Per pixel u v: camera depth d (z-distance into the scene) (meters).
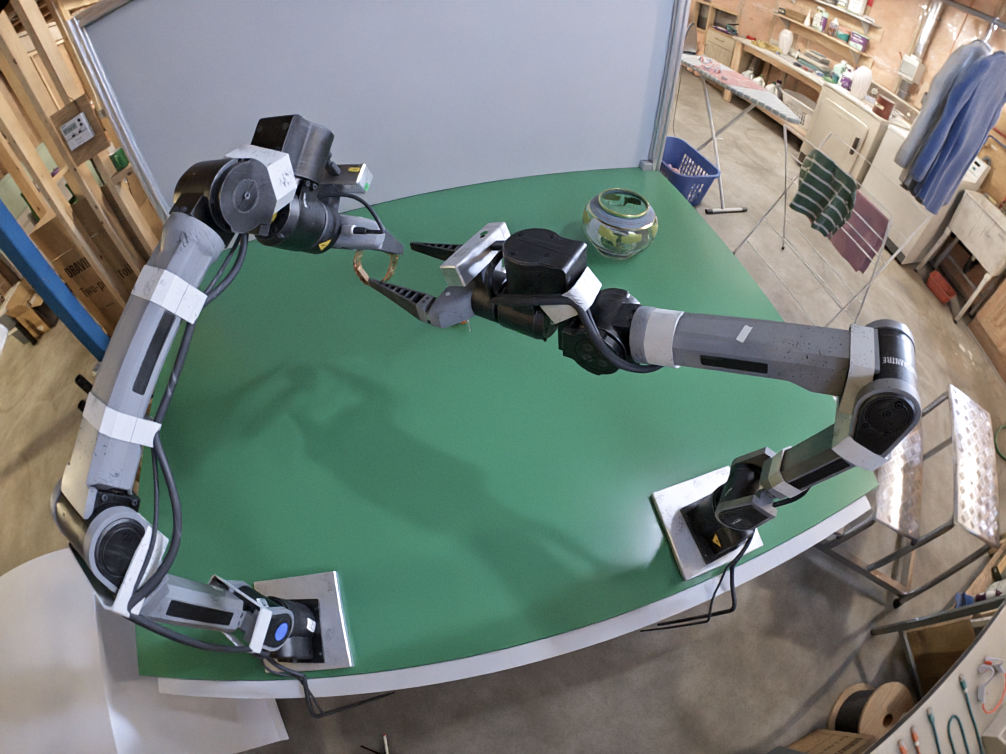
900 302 2.164
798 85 3.284
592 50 0.856
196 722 0.661
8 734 0.311
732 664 1.187
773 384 0.771
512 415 0.742
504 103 0.946
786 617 1.256
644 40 0.843
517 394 0.764
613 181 1.147
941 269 2.446
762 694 1.108
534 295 0.393
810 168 1.489
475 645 0.543
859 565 1.240
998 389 1.768
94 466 0.193
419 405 0.754
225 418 0.740
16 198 1.881
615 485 0.672
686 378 0.779
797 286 2.177
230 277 0.302
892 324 0.269
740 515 0.481
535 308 0.431
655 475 0.679
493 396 0.763
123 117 0.589
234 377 0.792
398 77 0.816
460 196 1.101
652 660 1.225
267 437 0.719
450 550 0.619
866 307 2.114
